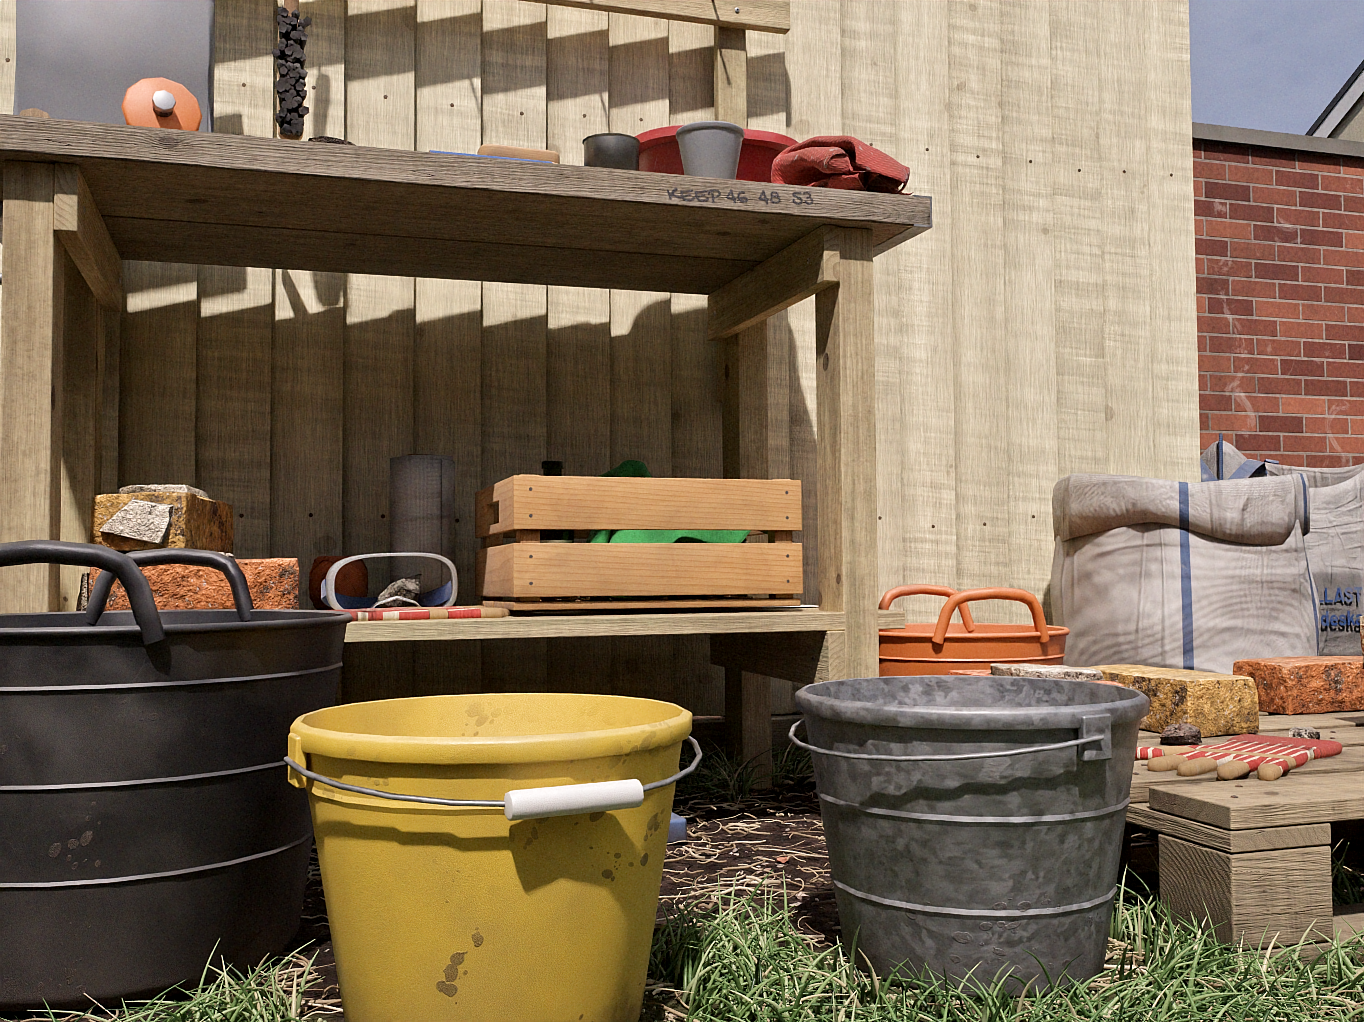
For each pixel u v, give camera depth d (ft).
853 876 3.339
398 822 2.657
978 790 3.105
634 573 4.978
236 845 3.270
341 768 2.717
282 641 3.321
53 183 4.286
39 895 3.050
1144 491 6.031
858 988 3.263
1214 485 5.927
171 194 4.660
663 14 6.408
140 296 5.831
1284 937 3.378
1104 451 7.328
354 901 2.754
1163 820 3.592
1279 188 16.615
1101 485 6.228
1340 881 3.994
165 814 3.130
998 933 3.141
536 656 6.286
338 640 3.620
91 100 5.449
